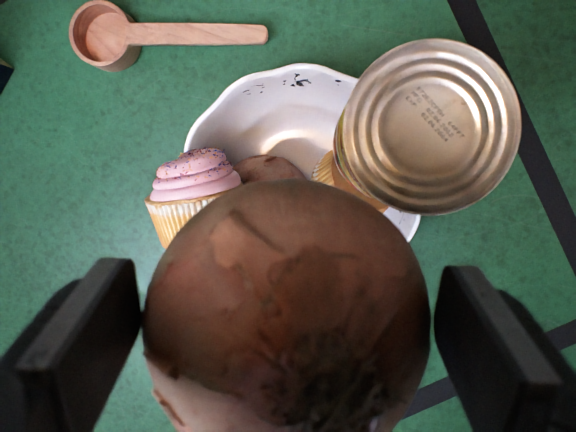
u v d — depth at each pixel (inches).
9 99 15.29
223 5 14.31
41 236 15.73
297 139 14.21
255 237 3.52
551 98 13.74
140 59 14.74
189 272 3.64
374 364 3.43
